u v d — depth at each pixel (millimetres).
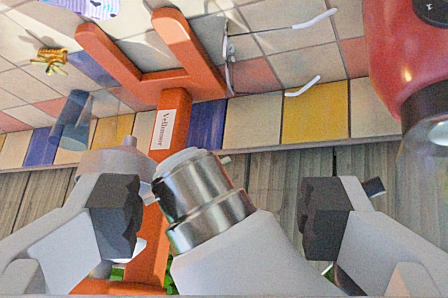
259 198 600
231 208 95
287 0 438
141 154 453
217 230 93
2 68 653
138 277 501
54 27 532
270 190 596
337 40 495
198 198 96
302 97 594
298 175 584
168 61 580
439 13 298
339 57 526
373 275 86
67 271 86
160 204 101
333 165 572
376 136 522
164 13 458
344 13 448
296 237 549
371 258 85
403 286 69
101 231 91
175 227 96
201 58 527
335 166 618
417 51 314
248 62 560
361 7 436
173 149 566
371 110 534
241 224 94
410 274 70
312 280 94
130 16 493
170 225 99
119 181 96
